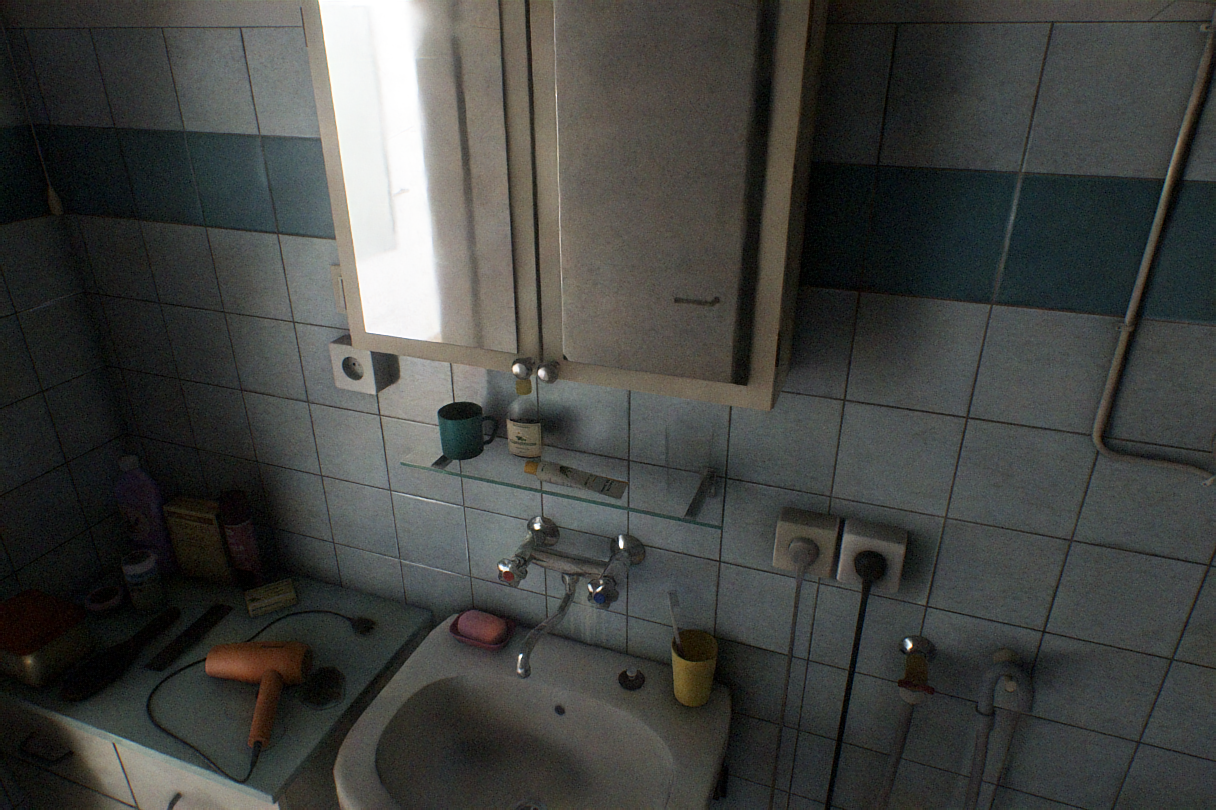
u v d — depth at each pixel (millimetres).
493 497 1336
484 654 1367
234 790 1195
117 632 1450
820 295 1002
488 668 1337
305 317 1323
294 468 1483
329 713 1276
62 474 1509
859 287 981
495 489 1327
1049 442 975
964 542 1068
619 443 1201
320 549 1552
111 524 1624
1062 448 973
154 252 1386
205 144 1251
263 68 1158
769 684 1287
